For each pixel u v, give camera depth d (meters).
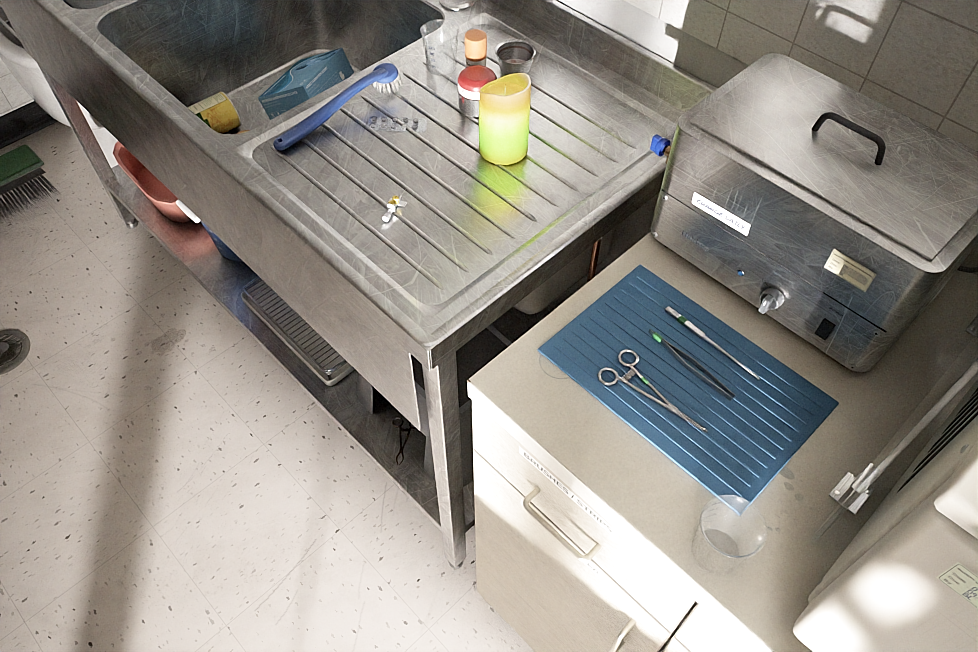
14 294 2.171
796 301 0.916
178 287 2.185
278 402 1.963
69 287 2.186
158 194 2.118
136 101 1.305
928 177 0.839
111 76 1.332
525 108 1.106
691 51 1.179
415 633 1.629
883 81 0.982
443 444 1.219
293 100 1.530
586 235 1.098
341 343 1.256
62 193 2.409
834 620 0.641
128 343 2.071
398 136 1.214
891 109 0.913
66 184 2.433
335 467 1.856
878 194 0.823
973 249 1.006
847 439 0.879
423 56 1.338
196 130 1.213
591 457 0.866
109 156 2.427
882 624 0.594
